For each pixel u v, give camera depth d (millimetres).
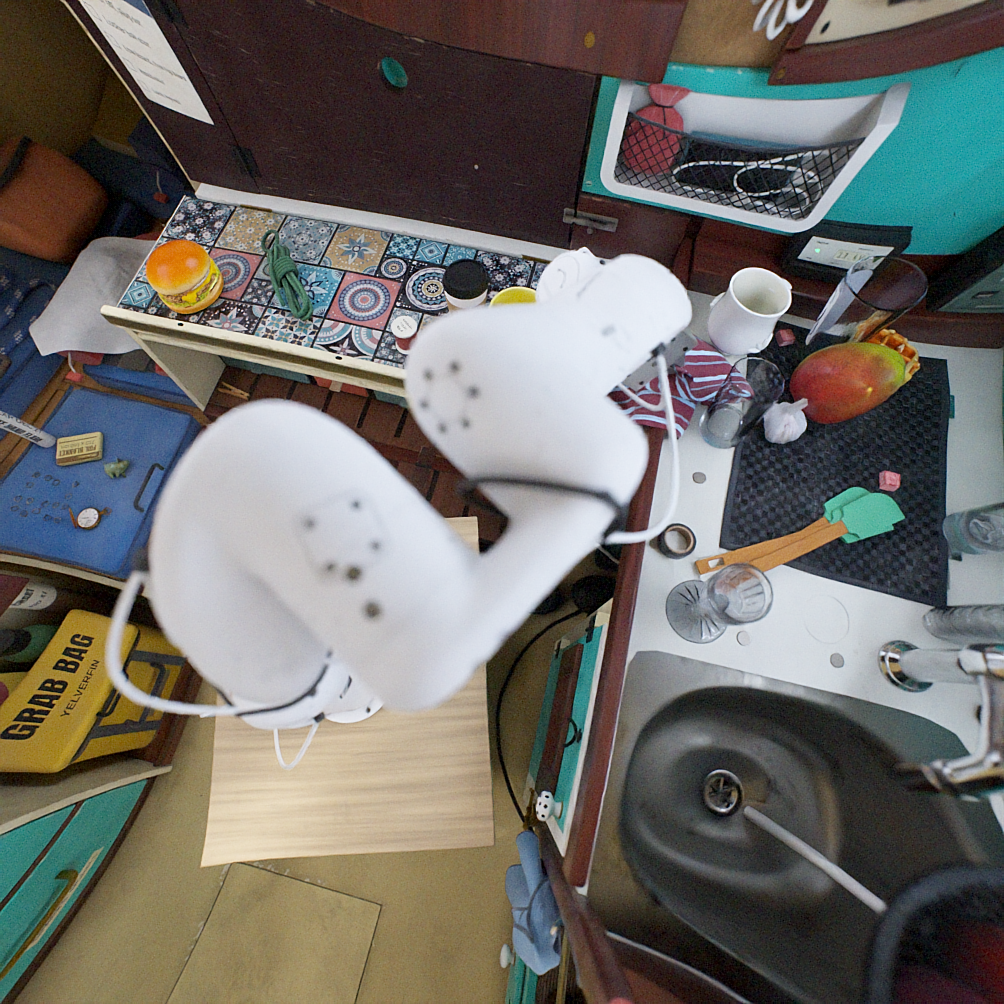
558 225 847
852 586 671
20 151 1285
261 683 298
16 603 1213
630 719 615
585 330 350
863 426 746
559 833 672
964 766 496
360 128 766
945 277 753
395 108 725
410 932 1262
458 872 1307
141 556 259
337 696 547
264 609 283
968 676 550
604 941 452
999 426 751
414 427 1110
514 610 243
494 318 272
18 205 1249
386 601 230
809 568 675
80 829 1137
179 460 1168
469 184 815
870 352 645
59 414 1179
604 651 649
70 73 1482
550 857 695
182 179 1373
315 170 855
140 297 856
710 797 721
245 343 812
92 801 1134
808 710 646
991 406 762
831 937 634
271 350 809
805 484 714
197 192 936
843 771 694
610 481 257
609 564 1482
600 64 612
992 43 581
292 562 236
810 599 665
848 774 688
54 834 1085
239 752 722
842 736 664
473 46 628
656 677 631
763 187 689
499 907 1281
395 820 698
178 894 1290
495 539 1028
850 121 630
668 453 731
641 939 541
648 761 734
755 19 583
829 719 643
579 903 526
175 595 251
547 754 912
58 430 1164
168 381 1208
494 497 288
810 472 721
